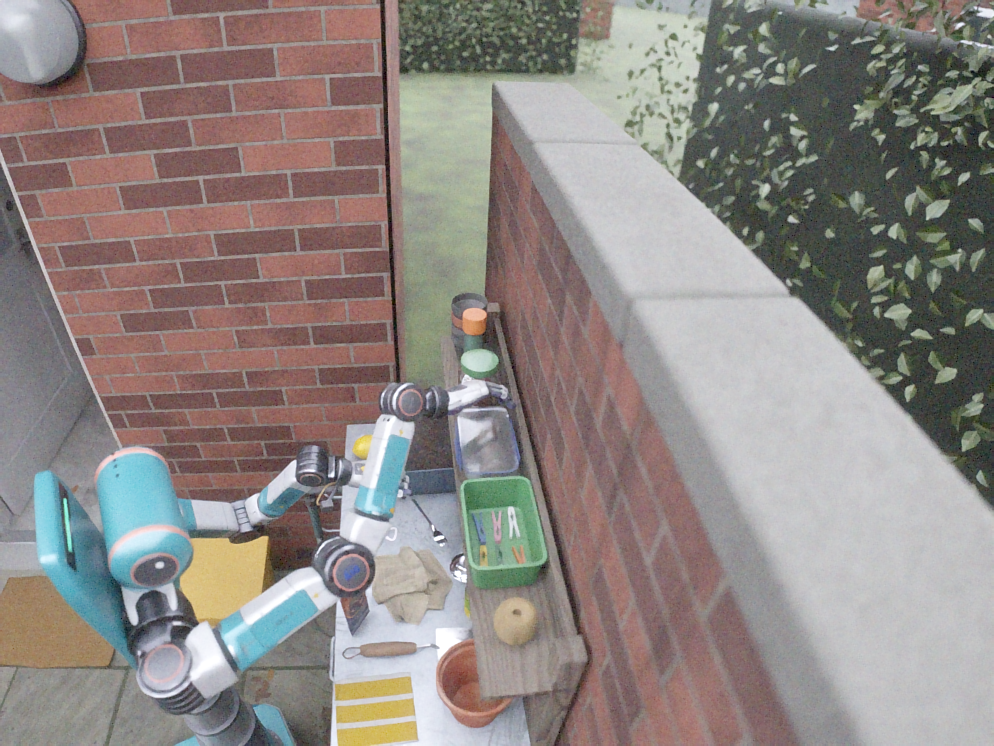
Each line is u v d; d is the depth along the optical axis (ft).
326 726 6.067
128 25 3.703
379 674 3.952
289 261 5.026
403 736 3.588
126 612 2.986
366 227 4.925
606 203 2.871
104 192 4.414
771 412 1.656
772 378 1.786
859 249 10.309
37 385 8.698
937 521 1.325
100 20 3.650
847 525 1.323
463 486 3.704
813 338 1.977
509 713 3.755
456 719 3.672
